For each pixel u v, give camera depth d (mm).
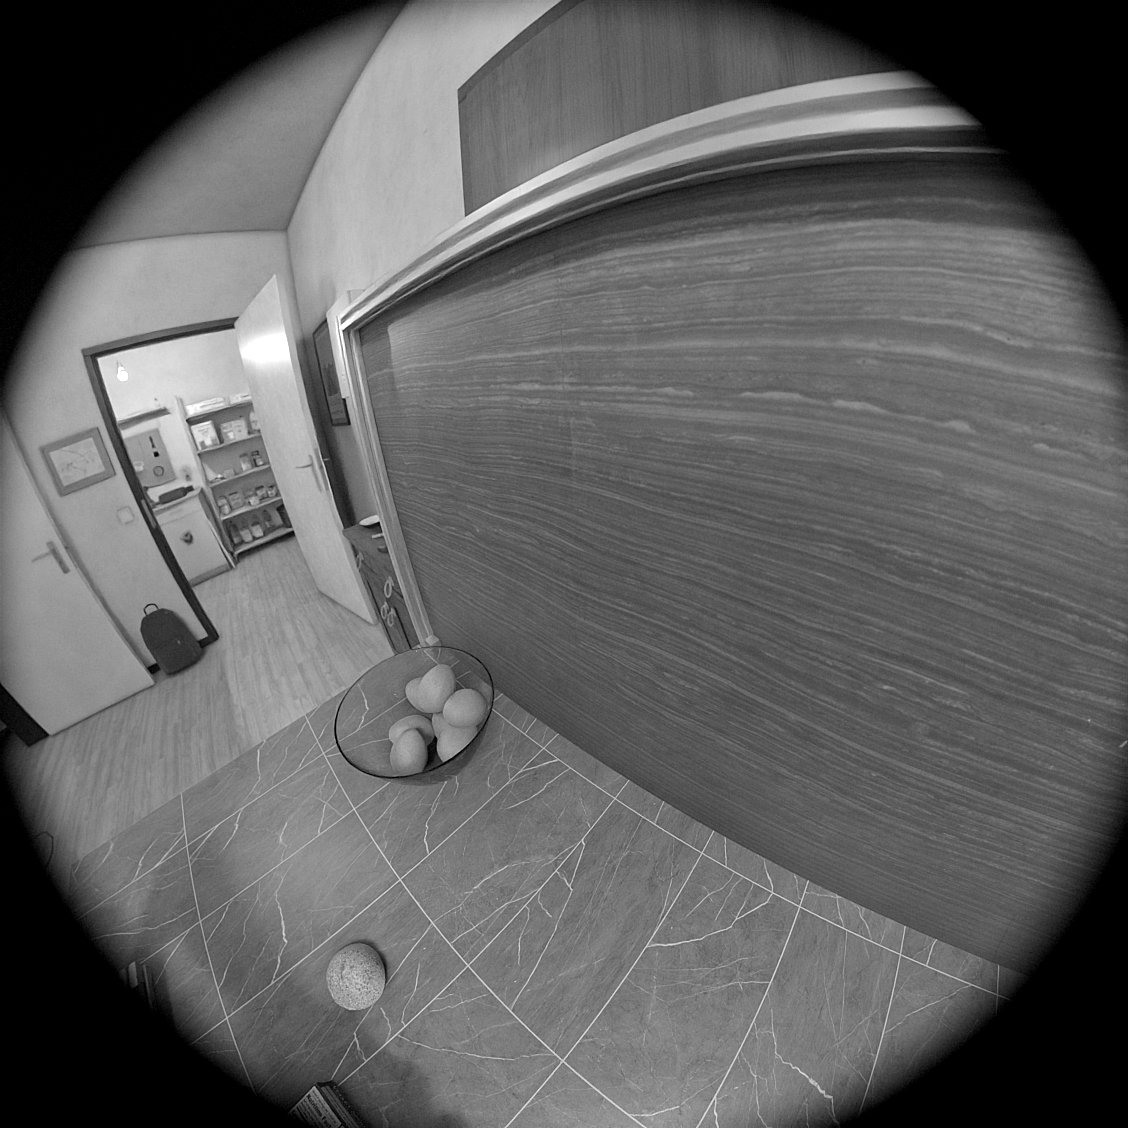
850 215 115
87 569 1212
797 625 242
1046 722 132
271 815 422
